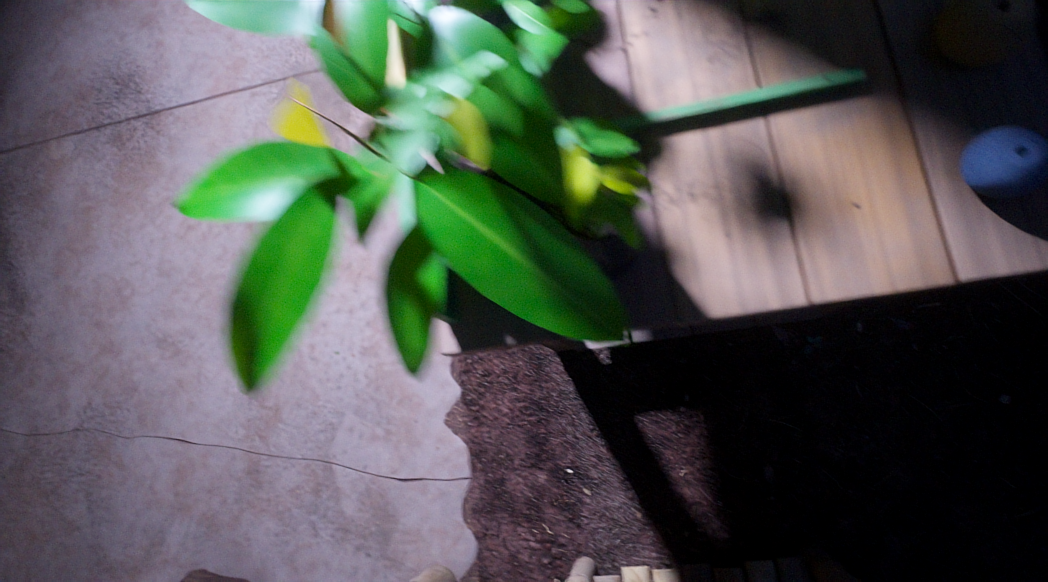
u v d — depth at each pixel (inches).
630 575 49.44
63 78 82.83
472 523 57.74
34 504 70.03
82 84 81.72
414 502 59.31
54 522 68.88
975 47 23.76
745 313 25.66
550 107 29.76
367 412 62.37
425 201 13.88
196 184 16.44
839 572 42.19
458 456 59.17
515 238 13.63
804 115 26.70
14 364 74.89
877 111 25.99
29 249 78.09
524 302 13.50
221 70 76.30
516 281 13.53
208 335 68.91
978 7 23.34
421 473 59.72
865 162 25.69
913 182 25.08
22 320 75.99
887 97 26.01
